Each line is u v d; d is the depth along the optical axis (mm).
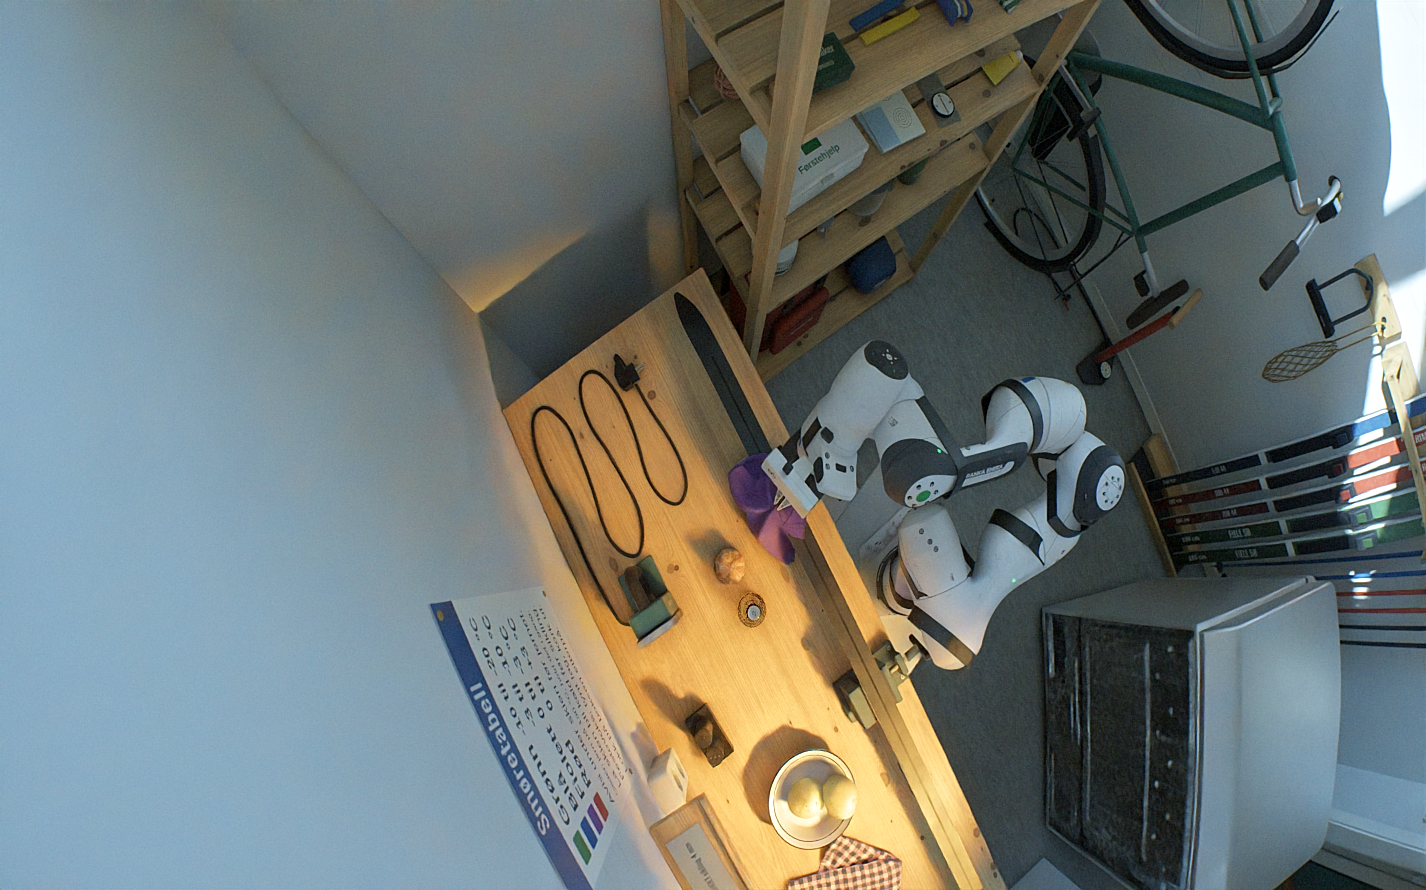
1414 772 939
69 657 140
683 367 1216
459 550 667
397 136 797
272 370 409
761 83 764
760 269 1119
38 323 164
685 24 994
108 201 239
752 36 769
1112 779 1469
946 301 2162
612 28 903
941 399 2109
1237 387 1558
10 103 145
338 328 574
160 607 209
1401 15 536
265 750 244
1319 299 1071
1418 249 720
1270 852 951
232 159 432
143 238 273
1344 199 911
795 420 2097
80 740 130
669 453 1192
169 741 181
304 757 273
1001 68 1084
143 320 258
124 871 124
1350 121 804
